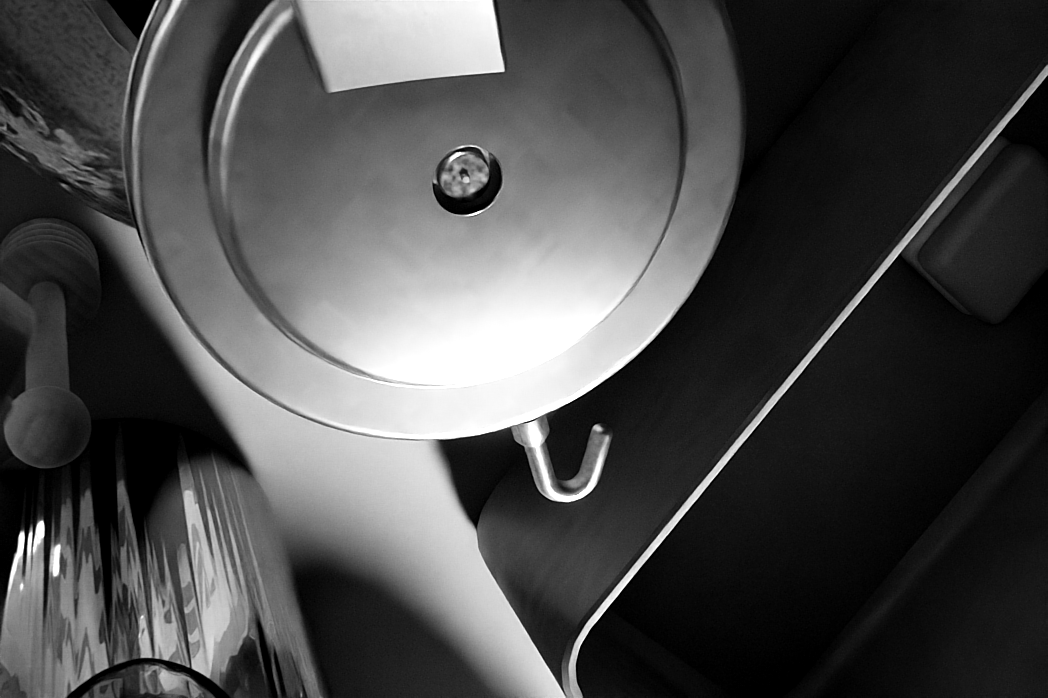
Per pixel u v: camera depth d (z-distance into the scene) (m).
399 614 0.368
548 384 0.192
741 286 0.326
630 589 0.380
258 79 0.162
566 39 0.169
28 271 0.295
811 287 0.304
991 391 0.394
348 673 0.369
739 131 0.184
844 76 0.347
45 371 0.241
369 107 0.165
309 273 0.172
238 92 0.162
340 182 0.168
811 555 0.393
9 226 0.316
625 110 0.175
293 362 0.181
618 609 0.381
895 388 0.385
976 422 0.395
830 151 0.332
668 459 0.307
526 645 0.381
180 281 0.172
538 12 0.167
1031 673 0.354
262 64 0.161
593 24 0.169
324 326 0.176
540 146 0.173
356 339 0.178
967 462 0.398
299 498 0.352
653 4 0.174
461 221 0.174
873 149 0.318
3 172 0.313
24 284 0.295
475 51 0.164
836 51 0.358
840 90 0.345
